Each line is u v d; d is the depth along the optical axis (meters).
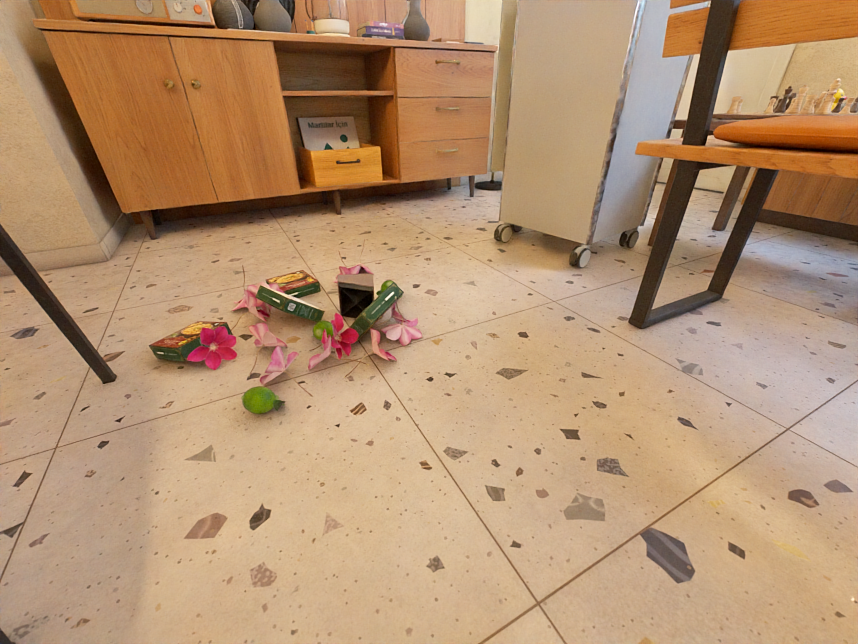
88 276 1.360
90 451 0.664
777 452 0.640
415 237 1.701
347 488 0.592
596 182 1.208
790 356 0.877
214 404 0.764
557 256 1.466
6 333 1.020
